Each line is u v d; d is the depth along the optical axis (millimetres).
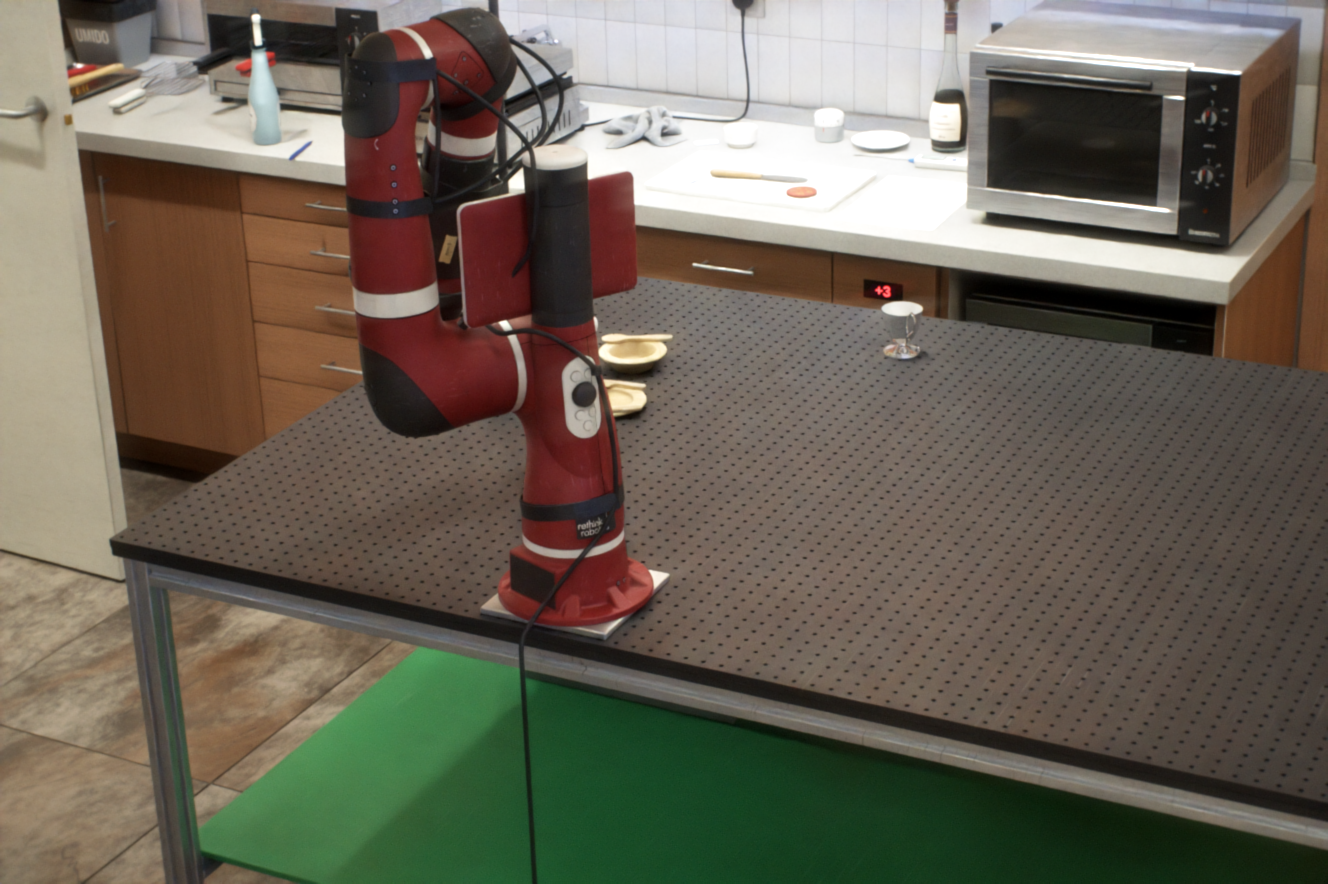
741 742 3862
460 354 2977
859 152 4852
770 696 2946
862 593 3151
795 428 3675
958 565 3219
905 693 2900
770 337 4045
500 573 3238
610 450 3067
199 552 3328
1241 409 3693
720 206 4544
